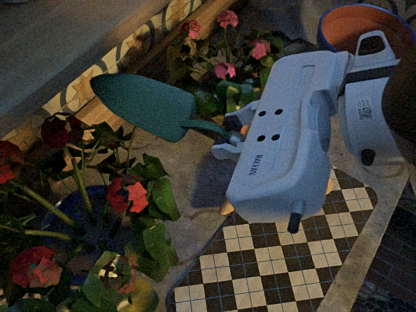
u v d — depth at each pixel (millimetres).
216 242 695
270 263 678
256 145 375
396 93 205
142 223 530
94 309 426
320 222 726
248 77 785
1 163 413
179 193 751
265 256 685
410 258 1607
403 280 1554
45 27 359
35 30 356
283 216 343
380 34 372
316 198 336
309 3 1061
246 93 659
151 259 497
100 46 359
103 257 440
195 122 433
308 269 675
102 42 359
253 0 1105
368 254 700
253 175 350
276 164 349
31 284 378
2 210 473
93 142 558
